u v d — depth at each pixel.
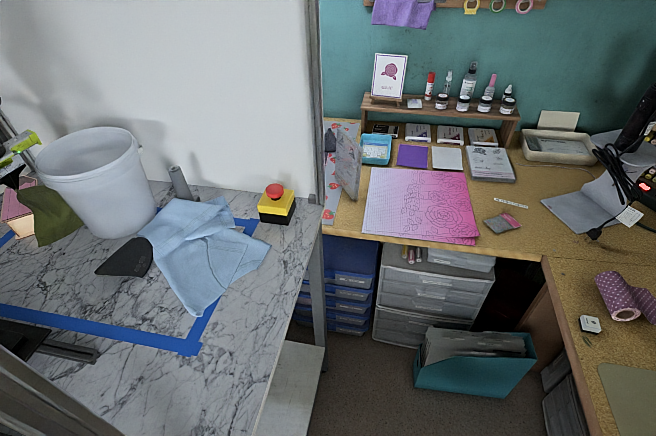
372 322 1.640
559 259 0.912
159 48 0.696
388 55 1.201
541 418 1.332
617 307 0.764
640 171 0.916
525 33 1.145
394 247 1.269
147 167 0.930
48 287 0.713
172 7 0.637
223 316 0.653
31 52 0.763
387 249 1.263
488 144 1.284
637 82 1.175
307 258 0.749
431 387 1.405
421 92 1.343
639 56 1.125
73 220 0.845
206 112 0.775
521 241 0.961
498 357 1.178
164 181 0.953
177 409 0.540
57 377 0.581
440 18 1.165
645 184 1.063
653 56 1.117
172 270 0.724
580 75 1.195
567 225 0.995
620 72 1.166
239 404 0.542
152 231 0.779
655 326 0.772
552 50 1.162
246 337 0.622
